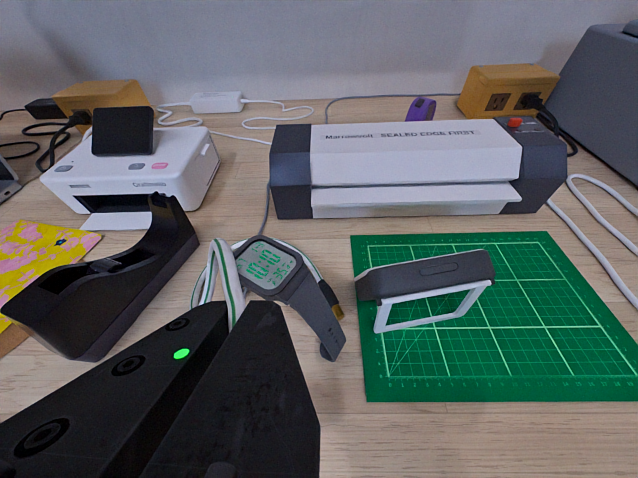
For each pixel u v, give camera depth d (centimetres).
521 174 27.5
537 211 31.7
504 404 18.6
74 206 32.7
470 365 20.2
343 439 17.7
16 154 46.1
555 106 45.0
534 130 29.2
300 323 23.3
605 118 37.1
